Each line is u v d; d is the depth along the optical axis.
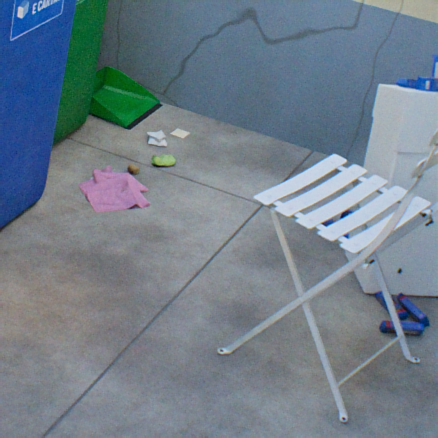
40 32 3.472
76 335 3.234
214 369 3.168
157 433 2.920
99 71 4.585
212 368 3.171
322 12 4.217
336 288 3.579
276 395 3.100
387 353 3.316
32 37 3.438
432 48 4.078
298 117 4.367
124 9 4.563
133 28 4.568
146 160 4.167
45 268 3.504
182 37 4.486
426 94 3.334
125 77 4.609
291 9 4.265
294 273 3.053
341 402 3.045
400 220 3.085
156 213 3.854
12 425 2.889
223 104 4.487
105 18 4.610
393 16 4.108
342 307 3.493
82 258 3.573
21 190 3.669
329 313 3.458
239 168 4.189
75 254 3.588
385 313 3.490
